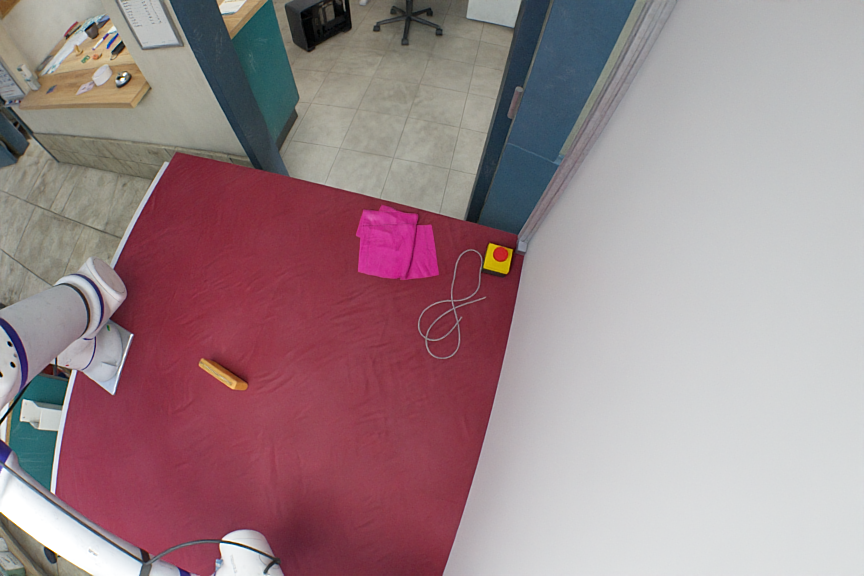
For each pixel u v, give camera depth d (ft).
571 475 1.166
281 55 5.666
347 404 2.836
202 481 2.436
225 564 1.395
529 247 3.288
